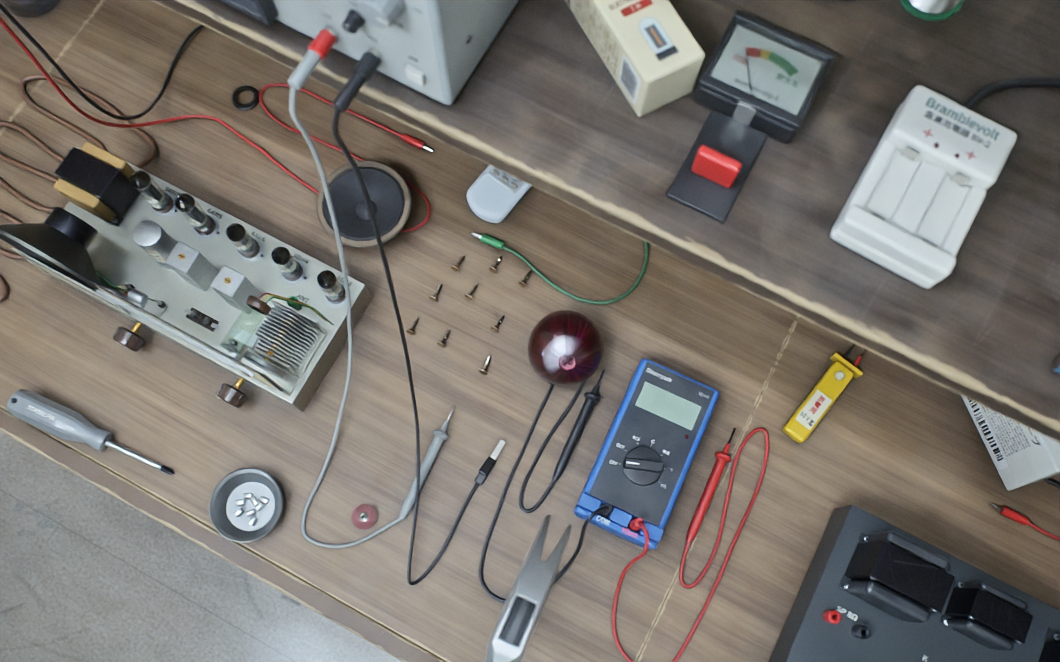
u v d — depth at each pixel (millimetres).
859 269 544
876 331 533
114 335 882
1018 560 857
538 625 839
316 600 844
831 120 572
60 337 914
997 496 874
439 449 884
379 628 837
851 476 878
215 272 878
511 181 943
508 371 906
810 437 889
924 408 898
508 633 521
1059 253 547
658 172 561
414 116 574
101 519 1609
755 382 904
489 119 571
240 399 866
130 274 885
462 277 934
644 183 559
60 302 924
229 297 825
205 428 889
